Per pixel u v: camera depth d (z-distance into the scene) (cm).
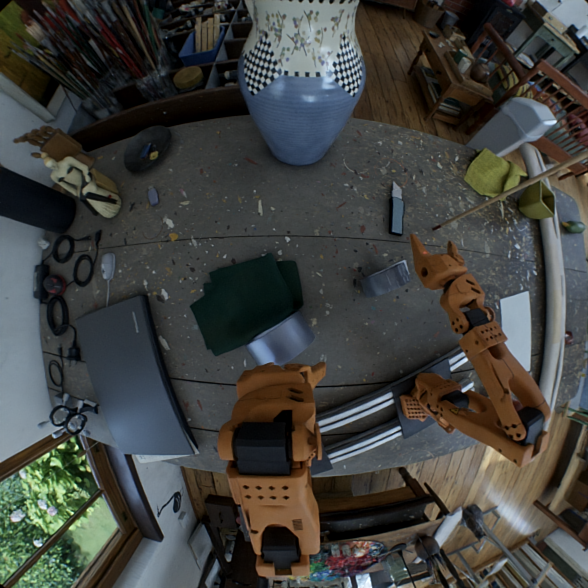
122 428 33.7
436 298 39.0
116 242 37.3
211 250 37.9
